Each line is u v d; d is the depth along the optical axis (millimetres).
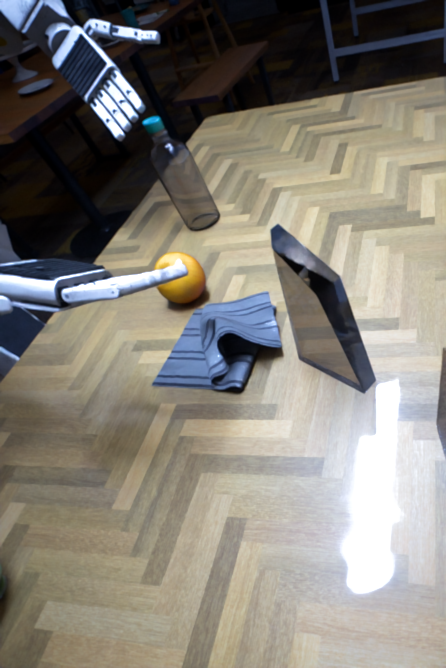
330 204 740
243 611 354
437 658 309
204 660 337
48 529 439
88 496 455
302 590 355
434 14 4062
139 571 392
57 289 340
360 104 1000
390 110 945
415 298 551
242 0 6528
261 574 370
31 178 3326
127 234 813
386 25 4138
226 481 434
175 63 3347
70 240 2526
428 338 504
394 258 611
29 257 2467
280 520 397
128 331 622
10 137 1499
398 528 372
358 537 374
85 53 633
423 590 338
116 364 581
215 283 656
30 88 1835
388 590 343
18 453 513
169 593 375
